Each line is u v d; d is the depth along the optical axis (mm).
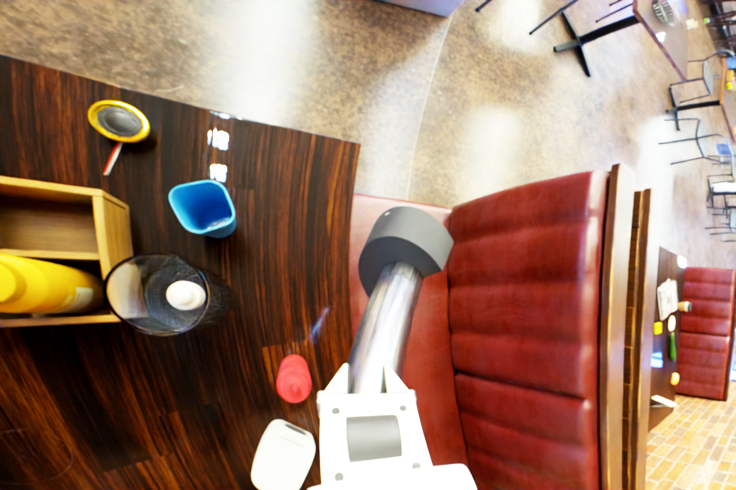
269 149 140
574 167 1707
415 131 733
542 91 1230
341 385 133
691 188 3776
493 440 846
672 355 1933
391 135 650
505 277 694
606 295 656
